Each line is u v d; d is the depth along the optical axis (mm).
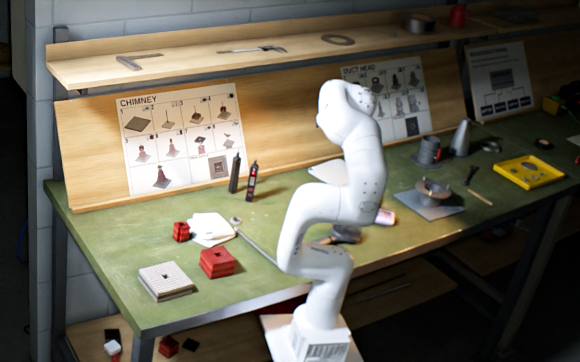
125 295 1467
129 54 1847
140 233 1700
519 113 2291
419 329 2370
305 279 1480
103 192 1845
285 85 2036
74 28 1827
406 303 2202
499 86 2303
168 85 1988
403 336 2346
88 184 1837
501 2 2277
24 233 3181
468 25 2112
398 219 1688
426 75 2201
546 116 2273
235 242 1641
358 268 1514
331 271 1299
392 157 2029
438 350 2246
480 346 2229
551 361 2081
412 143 2116
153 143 1899
